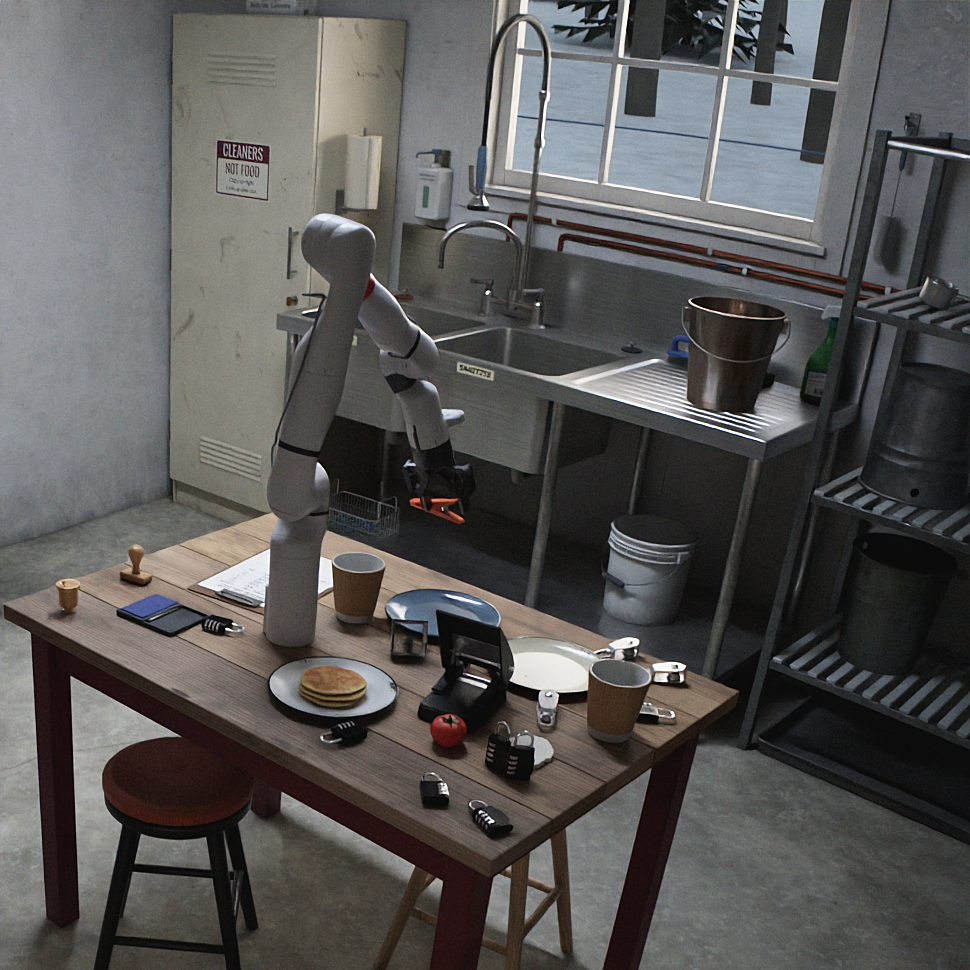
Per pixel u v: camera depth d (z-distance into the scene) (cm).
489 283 410.9
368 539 432.1
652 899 251.6
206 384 477.8
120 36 417.2
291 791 217.7
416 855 201.0
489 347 405.8
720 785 344.6
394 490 473.6
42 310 445.4
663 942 288.2
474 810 190.4
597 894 303.3
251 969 280.3
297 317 408.0
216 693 223.3
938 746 361.0
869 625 331.3
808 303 346.8
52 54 403.2
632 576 372.7
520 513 449.7
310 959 283.2
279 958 283.4
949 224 309.5
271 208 422.8
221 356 466.6
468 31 389.9
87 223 442.2
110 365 476.6
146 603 250.8
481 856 184.1
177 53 425.1
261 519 293.2
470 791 197.9
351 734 208.7
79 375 468.8
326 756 206.1
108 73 420.7
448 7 391.3
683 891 304.4
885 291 327.2
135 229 457.3
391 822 195.4
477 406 375.5
